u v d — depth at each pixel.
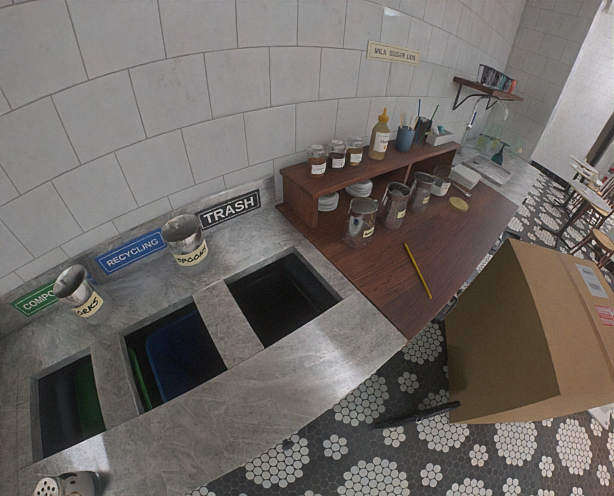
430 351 1.326
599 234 1.590
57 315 0.440
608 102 2.047
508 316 0.843
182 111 0.432
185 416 0.347
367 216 0.578
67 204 0.373
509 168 1.206
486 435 0.924
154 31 0.291
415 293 0.560
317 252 0.644
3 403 0.256
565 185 3.338
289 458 0.916
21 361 0.333
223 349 0.448
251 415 0.363
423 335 1.404
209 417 0.352
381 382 1.204
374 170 0.720
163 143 0.450
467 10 0.642
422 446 0.937
